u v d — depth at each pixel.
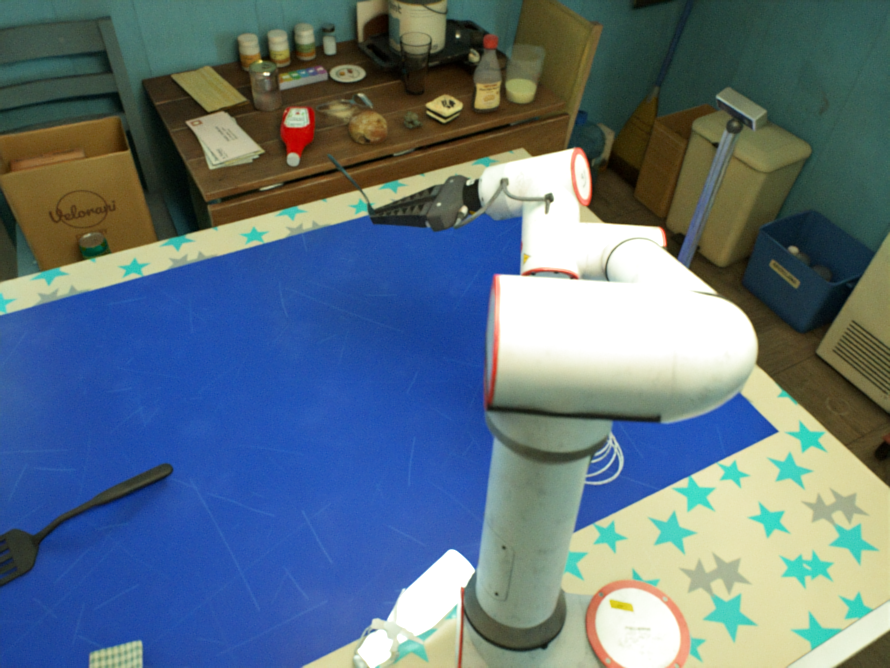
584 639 0.799
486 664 0.792
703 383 0.563
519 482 0.650
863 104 2.333
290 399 1.293
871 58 2.262
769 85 2.616
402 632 0.969
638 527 1.143
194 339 1.386
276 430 1.245
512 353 0.556
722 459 1.239
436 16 2.014
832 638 1.035
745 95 2.721
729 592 1.074
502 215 1.036
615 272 0.865
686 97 2.979
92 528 1.103
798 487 1.207
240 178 1.711
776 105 2.617
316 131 1.872
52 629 0.996
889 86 2.242
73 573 1.053
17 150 1.807
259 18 2.091
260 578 1.059
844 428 2.209
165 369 1.330
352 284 1.513
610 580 1.079
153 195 2.141
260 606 1.030
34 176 1.692
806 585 1.086
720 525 1.151
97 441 1.214
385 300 1.483
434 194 1.106
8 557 1.062
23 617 1.006
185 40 2.030
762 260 2.524
